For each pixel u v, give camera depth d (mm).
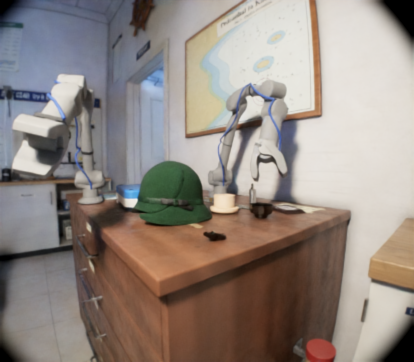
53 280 1956
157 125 2835
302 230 568
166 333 353
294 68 931
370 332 378
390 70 661
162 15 1878
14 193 2293
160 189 614
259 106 1094
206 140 1470
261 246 465
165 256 404
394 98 663
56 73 2863
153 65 2177
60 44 2851
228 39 1233
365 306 385
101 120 3283
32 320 1373
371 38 694
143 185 638
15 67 2551
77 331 1325
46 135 362
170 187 618
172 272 343
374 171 733
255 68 1098
